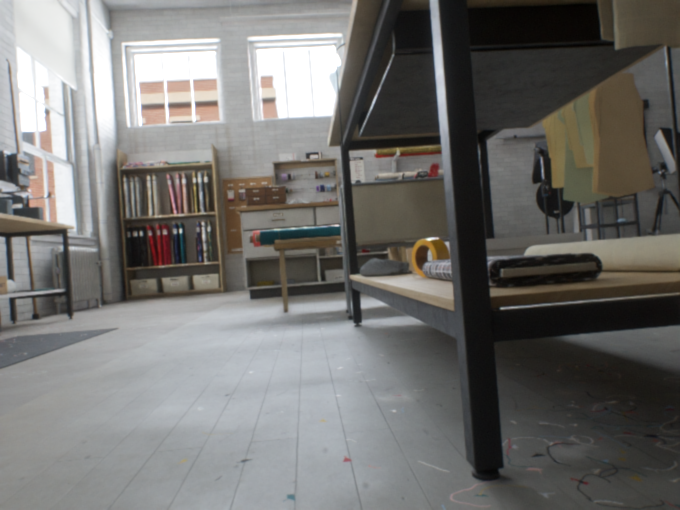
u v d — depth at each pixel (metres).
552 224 7.546
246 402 1.131
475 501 0.604
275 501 0.643
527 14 1.145
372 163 7.367
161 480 0.736
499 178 7.502
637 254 0.938
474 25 1.135
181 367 1.615
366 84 1.467
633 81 3.303
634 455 0.699
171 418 1.050
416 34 1.125
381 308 3.047
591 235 6.622
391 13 1.052
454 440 0.806
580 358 1.316
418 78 1.297
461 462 0.719
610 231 6.638
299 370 1.432
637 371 1.143
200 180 6.881
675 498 0.575
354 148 2.311
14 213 3.734
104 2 6.922
